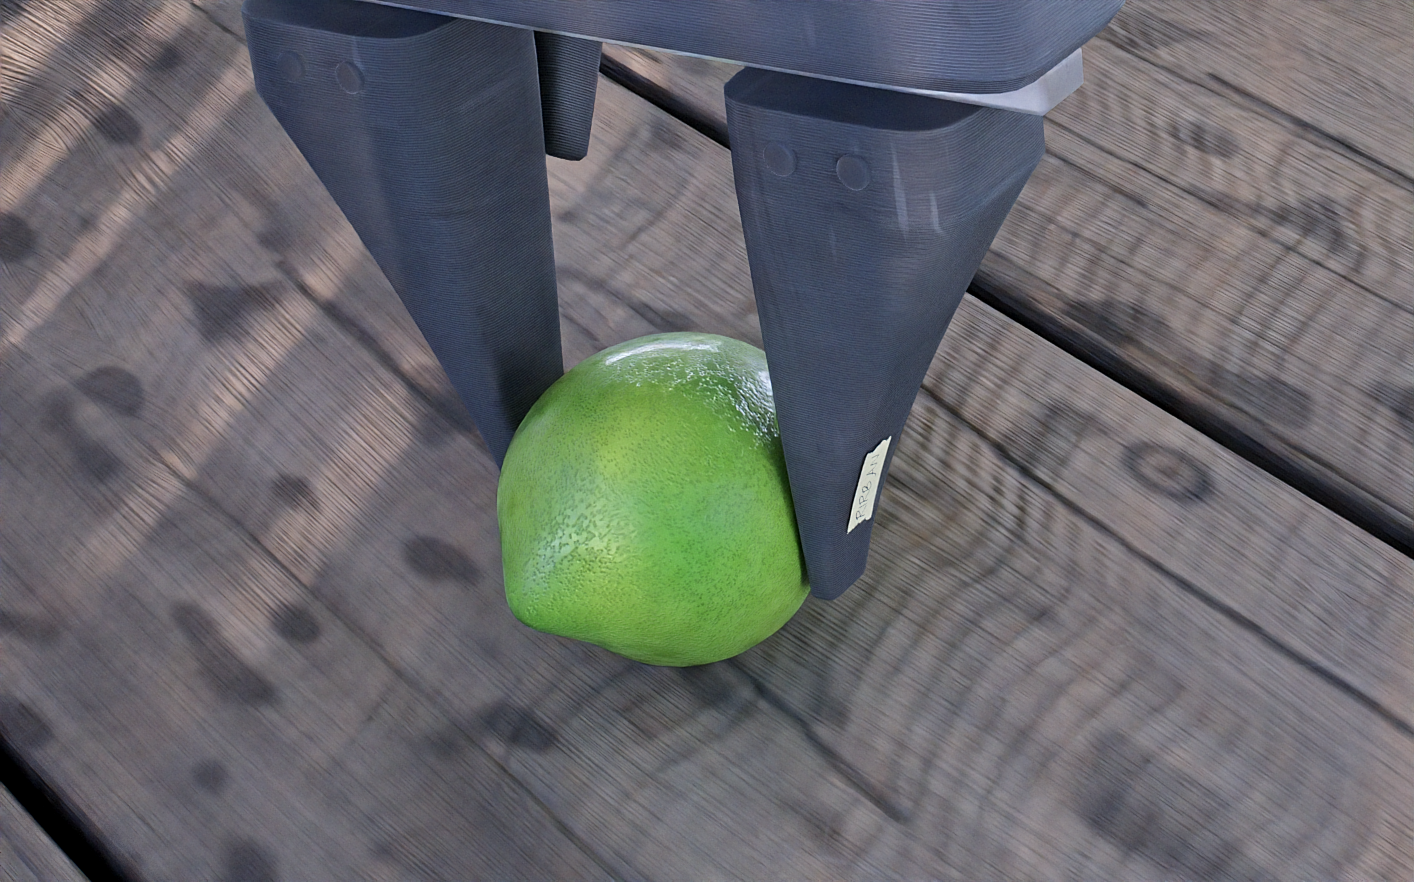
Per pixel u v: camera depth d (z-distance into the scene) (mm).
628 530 355
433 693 386
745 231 340
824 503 357
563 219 468
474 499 416
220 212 481
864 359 339
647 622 361
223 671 393
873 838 357
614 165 479
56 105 513
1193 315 430
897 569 395
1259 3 495
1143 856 350
